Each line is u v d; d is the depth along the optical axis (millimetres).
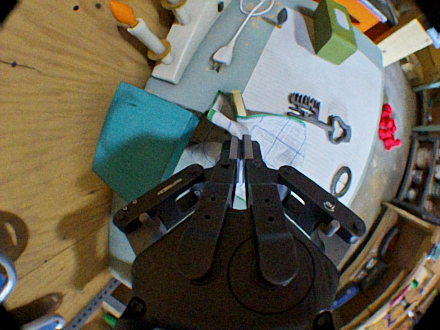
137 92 156
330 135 203
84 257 223
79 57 96
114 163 174
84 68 113
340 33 112
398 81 633
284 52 203
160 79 235
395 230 625
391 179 851
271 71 214
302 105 205
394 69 614
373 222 944
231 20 206
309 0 159
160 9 151
